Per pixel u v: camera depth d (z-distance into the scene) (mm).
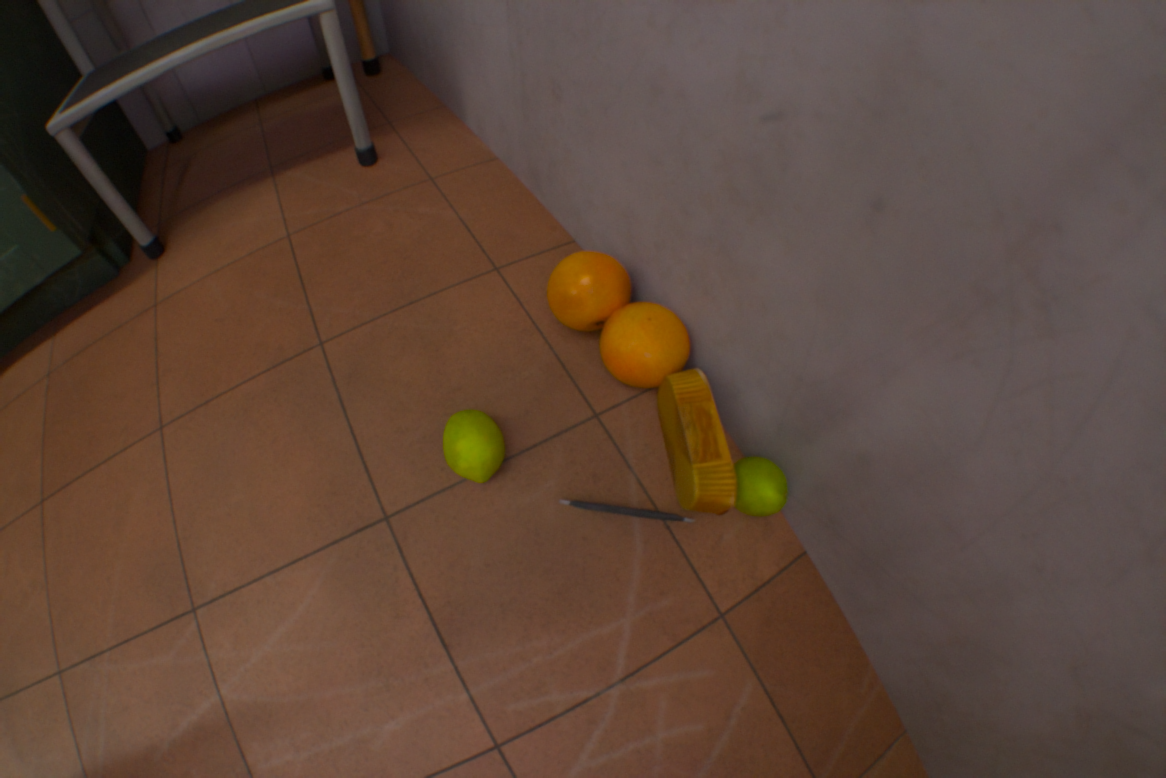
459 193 516
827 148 176
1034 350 123
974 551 183
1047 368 120
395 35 657
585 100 329
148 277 477
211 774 260
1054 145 82
